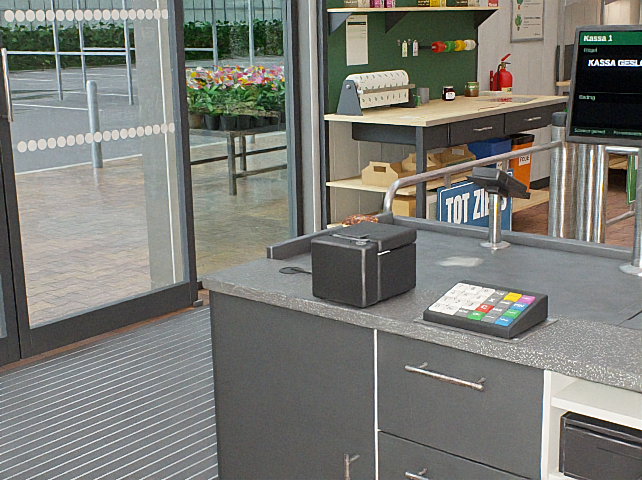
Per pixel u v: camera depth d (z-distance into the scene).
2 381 3.955
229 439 2.271
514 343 1.693
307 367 2.053
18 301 4.126
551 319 1.808
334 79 5.670
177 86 4.671
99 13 4.277
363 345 1.936
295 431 2.116
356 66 5.817
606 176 3.676
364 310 1.907
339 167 5.900
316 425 2.069
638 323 1.787
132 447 3.309
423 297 1.986
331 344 1.993
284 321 2.072
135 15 4.432
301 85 5.646
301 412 2.092
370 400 1.952
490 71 7.149
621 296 2.003
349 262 1.905
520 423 1.724
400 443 1.921
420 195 5.299
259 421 2.189
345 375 1.984
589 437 1.636
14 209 4.051
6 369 4.103
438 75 6.529
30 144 4.092
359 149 6.034
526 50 7.544
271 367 2.127
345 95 5.572
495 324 1.729
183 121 4.720
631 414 1.595
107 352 4.269
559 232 3.779
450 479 1.855
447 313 1.796
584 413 1.640
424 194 5.307
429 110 5.763
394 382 1.900
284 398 2.119
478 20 6.771
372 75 5.640
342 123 5.866
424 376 1.848
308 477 2.117
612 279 2.132
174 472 3.118
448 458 1.848
